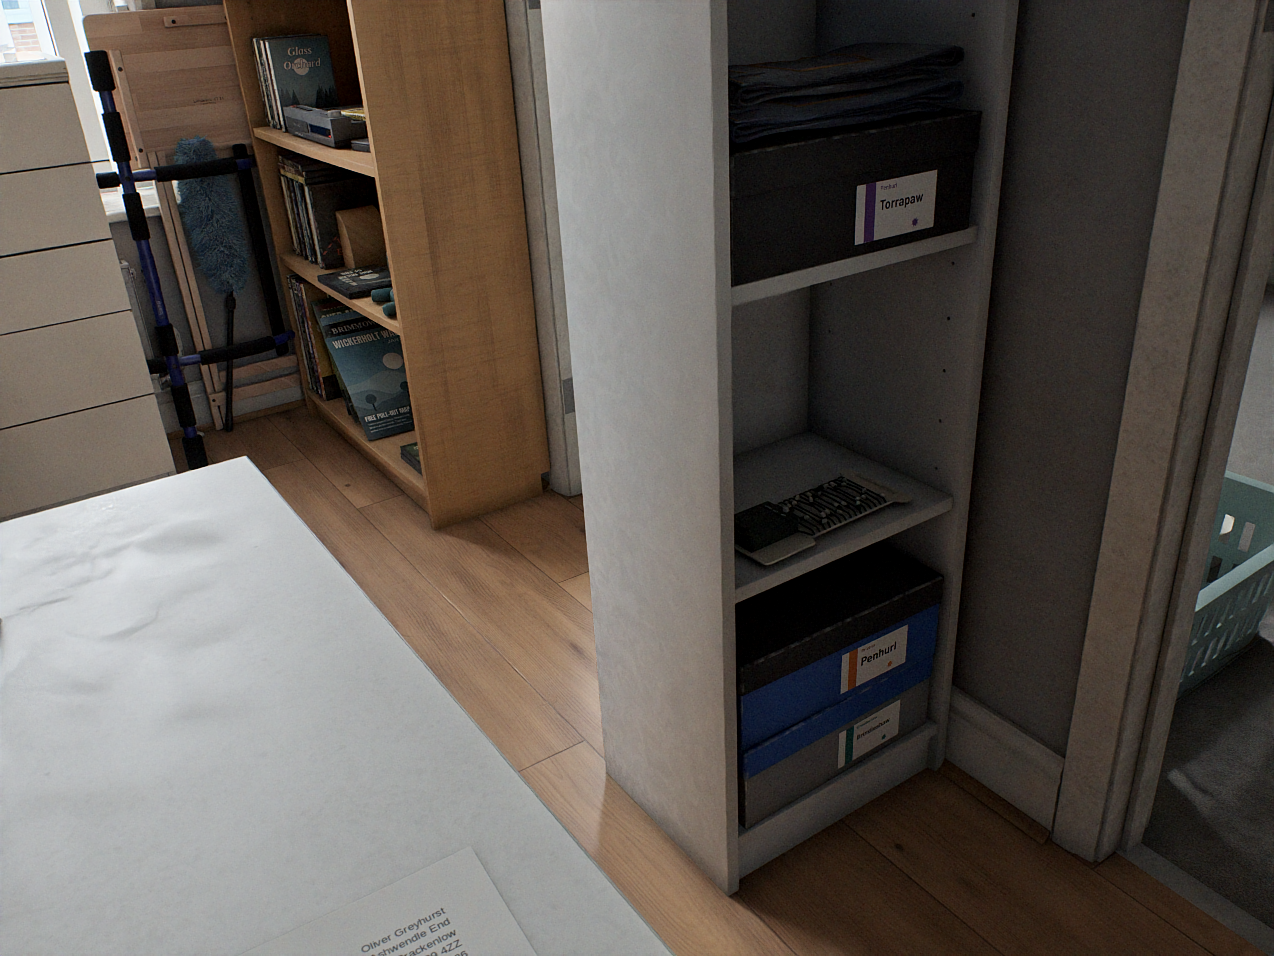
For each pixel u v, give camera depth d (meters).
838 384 1.415
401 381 2.499
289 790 0.448
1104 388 1.123
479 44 1.890
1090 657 1.223
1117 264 1.069
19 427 2.086
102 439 2.180
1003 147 1.114
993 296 1.208
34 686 0.524
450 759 0.460
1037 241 1.139
